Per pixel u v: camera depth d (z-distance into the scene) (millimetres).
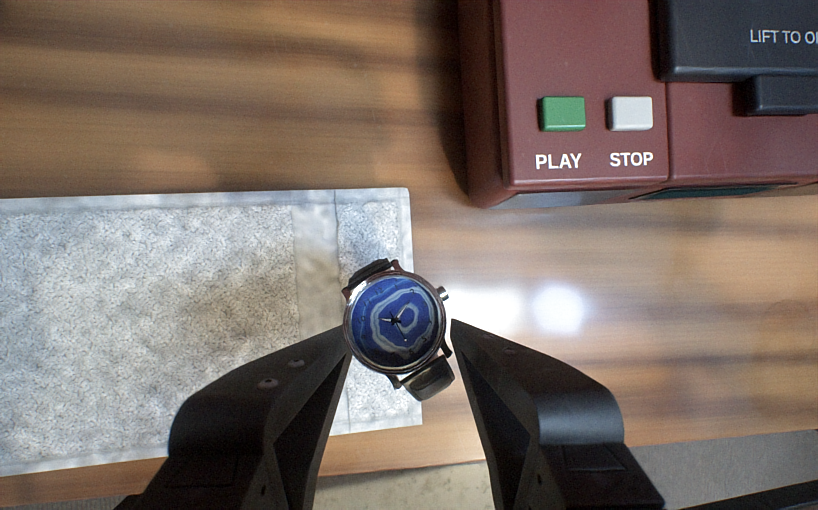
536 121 149
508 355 94
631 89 155
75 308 198
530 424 71
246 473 60
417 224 228
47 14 197
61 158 199
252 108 213
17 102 195
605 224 247
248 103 212
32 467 196
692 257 257
